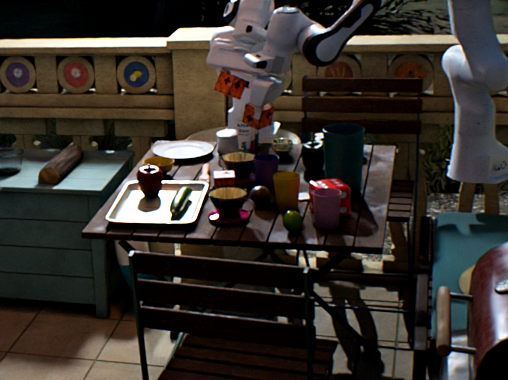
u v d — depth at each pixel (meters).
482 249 3.708
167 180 3.469
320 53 3.027
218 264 2.516
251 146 3.610
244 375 2.773
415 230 4.292
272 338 2.539
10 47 4.575
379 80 4.048
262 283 2.485
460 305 3.310
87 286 4.225
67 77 4.581
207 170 3.479
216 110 4.336
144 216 3.166
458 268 3.570
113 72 4.501
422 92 4.117
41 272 4.274
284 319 4.108
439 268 3.600
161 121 4.502
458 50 3.222
